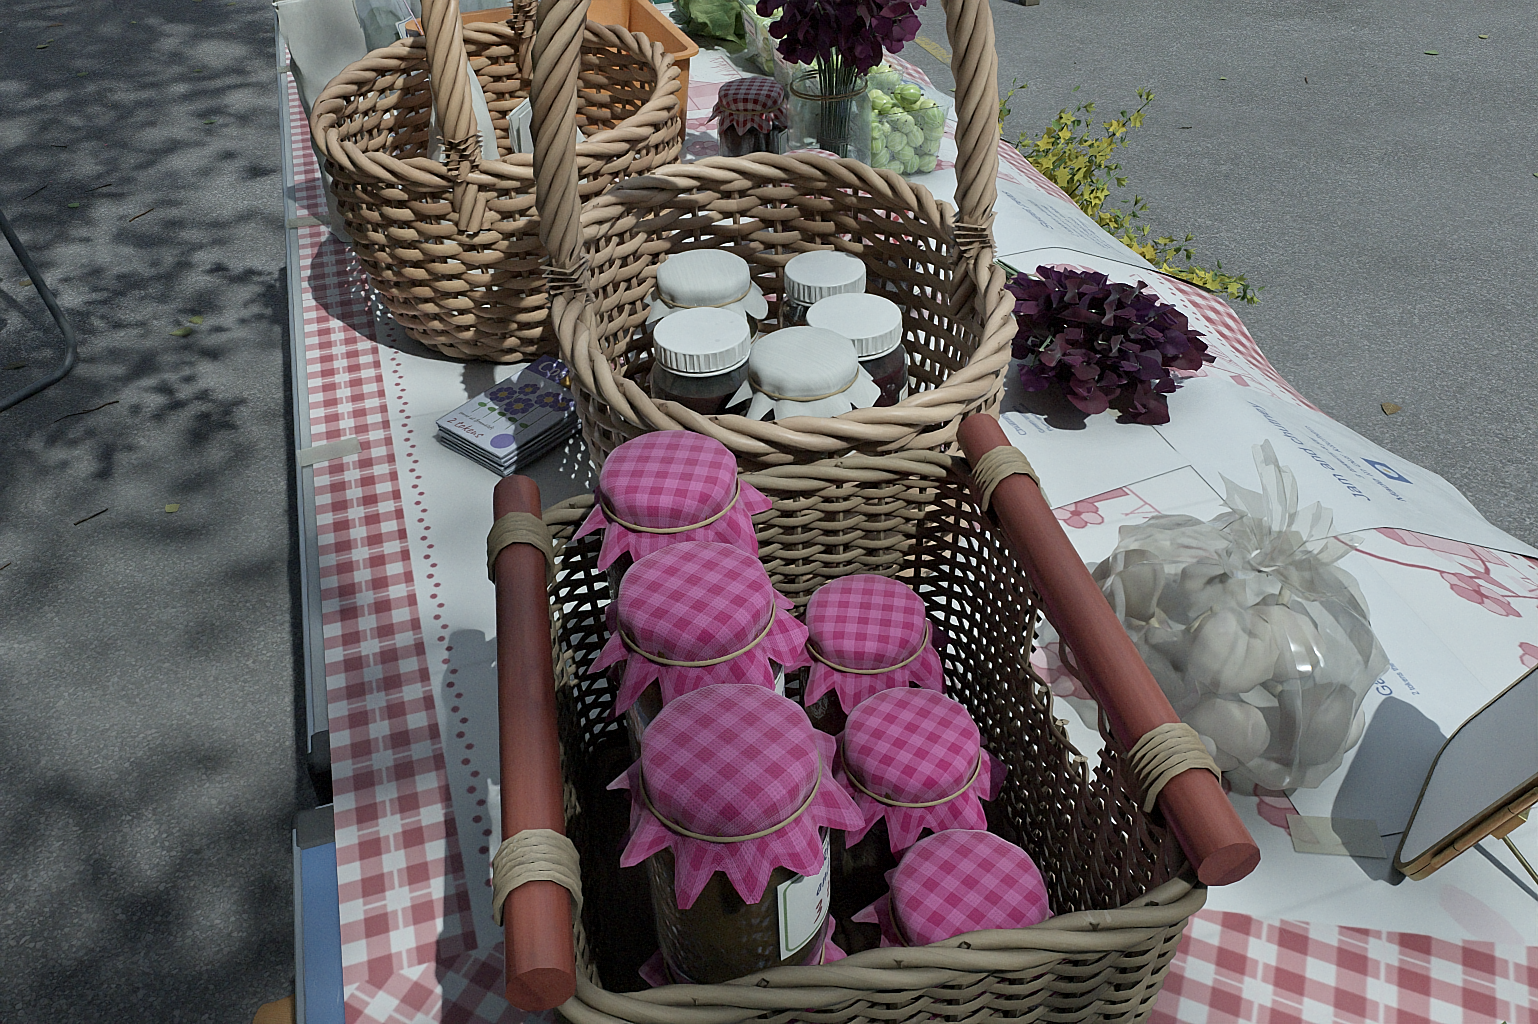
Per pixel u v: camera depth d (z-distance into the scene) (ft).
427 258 3.336
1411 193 9.756
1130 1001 1.611
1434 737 2.395
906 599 2.176
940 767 1.879
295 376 3.603
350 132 3.747
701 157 4.770
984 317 2.658
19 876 5.148
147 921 4.953
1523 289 8.510
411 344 3.721
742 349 2.801
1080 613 1.789
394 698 2.573
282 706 5.844
